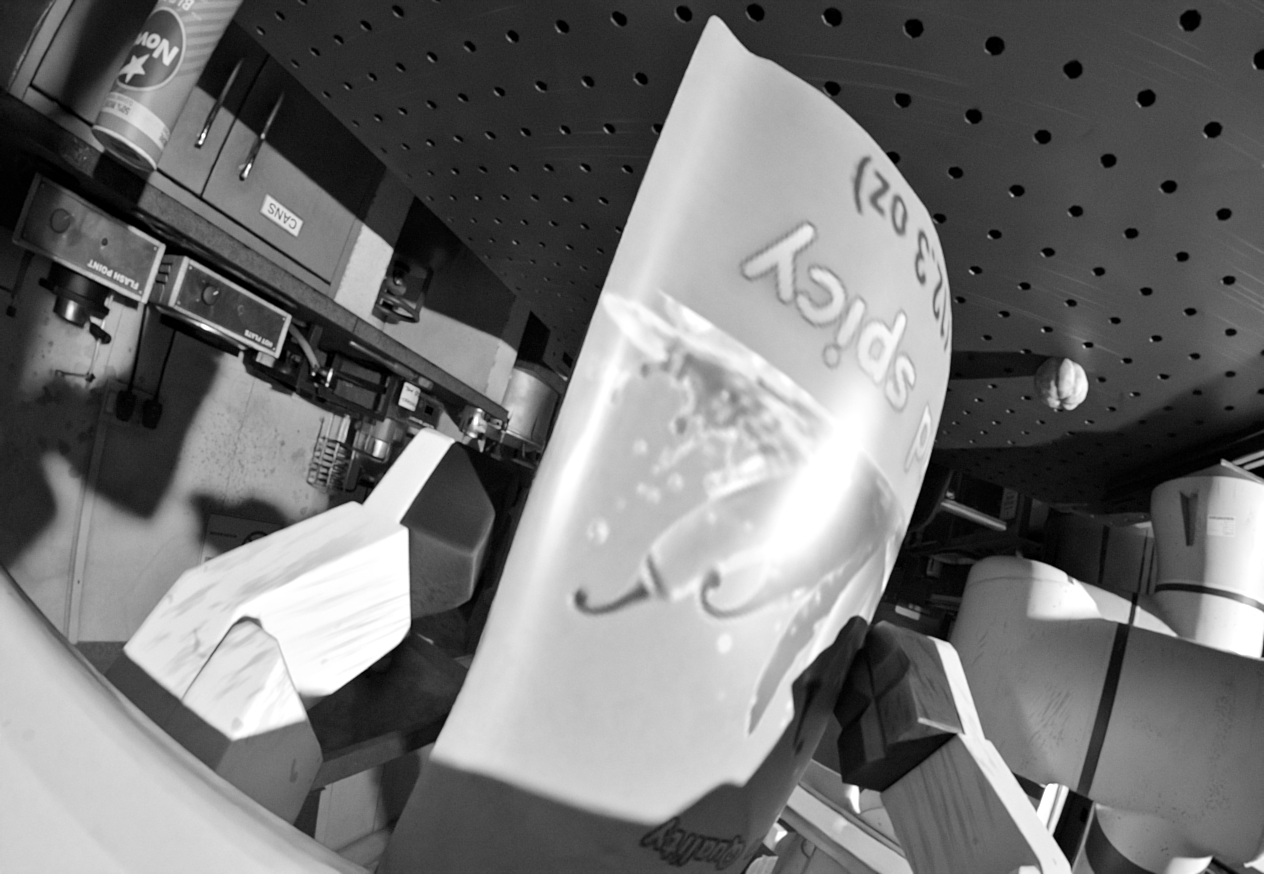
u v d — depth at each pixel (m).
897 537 0.074
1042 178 0.237
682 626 0.057
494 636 0.052
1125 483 0.495
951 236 0.335
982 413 0.579
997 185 0.265
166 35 0.223
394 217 0.959
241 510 1.258
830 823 0.169
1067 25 0.147
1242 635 0.265
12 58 0.233
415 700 1.845
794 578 0.061
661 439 0.058
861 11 0.209
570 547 0.055
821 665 0.066
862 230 0.062
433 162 0.527
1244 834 0.095
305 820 1.275
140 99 0.223
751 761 0.061
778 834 0.162
